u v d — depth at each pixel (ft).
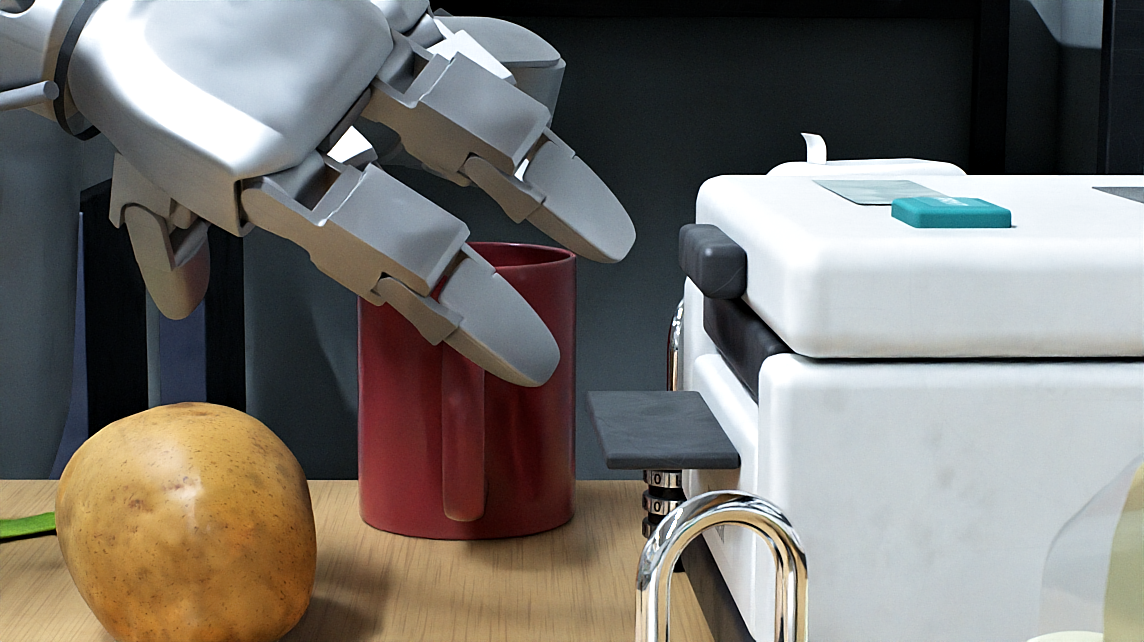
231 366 5.437
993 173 5.779
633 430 1.893
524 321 2.060
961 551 1.651
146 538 1.951
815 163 2.402
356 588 2.278
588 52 5.815
